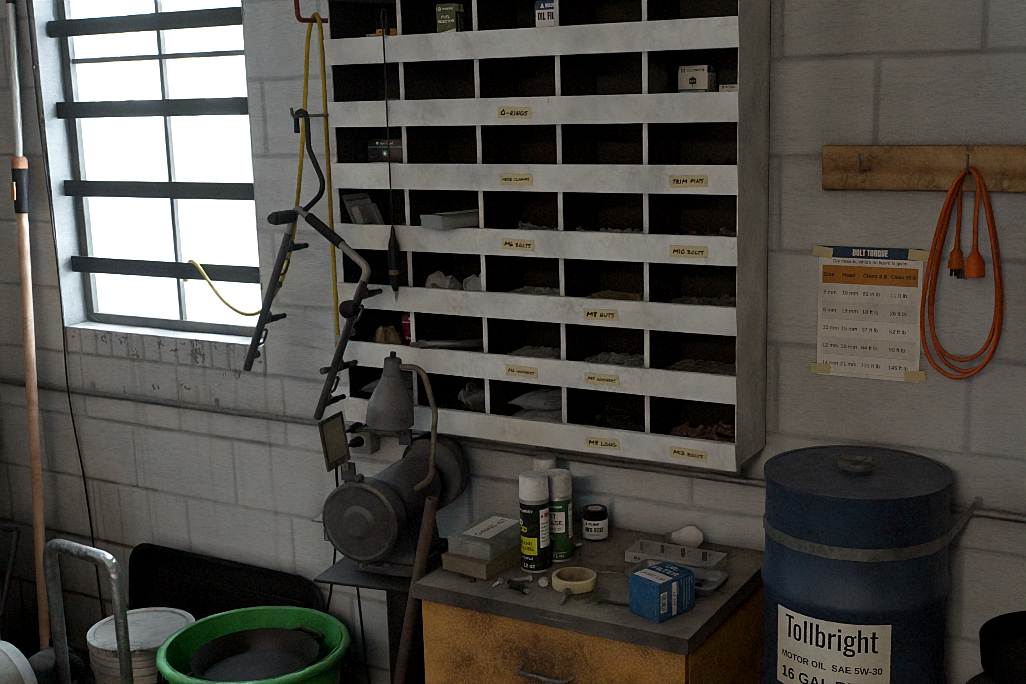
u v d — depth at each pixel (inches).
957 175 95.23
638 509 118.56
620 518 119.73
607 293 113.63
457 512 129.36
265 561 144.50
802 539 94.78
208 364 143.31
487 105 109.55
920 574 93.68
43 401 159.02
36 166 151.68
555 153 115.87
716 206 108.96
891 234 102.07
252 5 130.66
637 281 114.07
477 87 110.35
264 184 134.25
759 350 107.49
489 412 116.03
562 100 105.80
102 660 136.45
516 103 108.07
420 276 119.09
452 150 121.42
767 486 98.70
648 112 102.21
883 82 100.19
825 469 99.23
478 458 126.78
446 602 105.73
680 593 98.81
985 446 101.40
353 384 124.44
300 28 128.09
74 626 164.17
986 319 99.55
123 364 150.39
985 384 100.51
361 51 115.17
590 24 103.14
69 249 154.21
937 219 100.04
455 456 121.99
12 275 157.55
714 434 108.67
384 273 127.53
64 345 153.86
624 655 98.51
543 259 118.57
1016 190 95.97
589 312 108.18
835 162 102.50
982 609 103.94
